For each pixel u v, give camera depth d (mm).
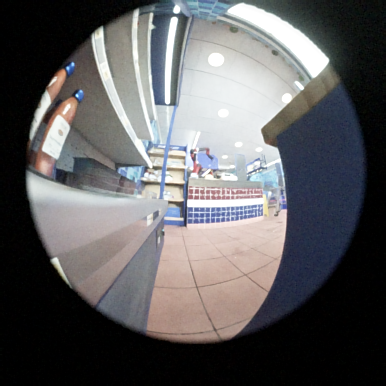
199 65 1146
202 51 878
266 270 331
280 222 1306
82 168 164
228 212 1712
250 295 178
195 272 439
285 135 72
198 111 2256
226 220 1662
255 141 3292
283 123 73
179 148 2490
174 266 491
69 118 87
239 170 2765
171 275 387
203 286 305
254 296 162
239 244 840
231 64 1056
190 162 4251
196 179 1763
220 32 494
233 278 347
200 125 2765
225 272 421
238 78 1306
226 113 2239
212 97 1835
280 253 455
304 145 52
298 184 57
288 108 62
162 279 335
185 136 3309
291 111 60
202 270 462
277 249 533
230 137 3239
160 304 148
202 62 1086
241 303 143
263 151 3928
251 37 440
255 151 4010
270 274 279
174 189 2209
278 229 1007
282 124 74
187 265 519
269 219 1728
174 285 301
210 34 554
